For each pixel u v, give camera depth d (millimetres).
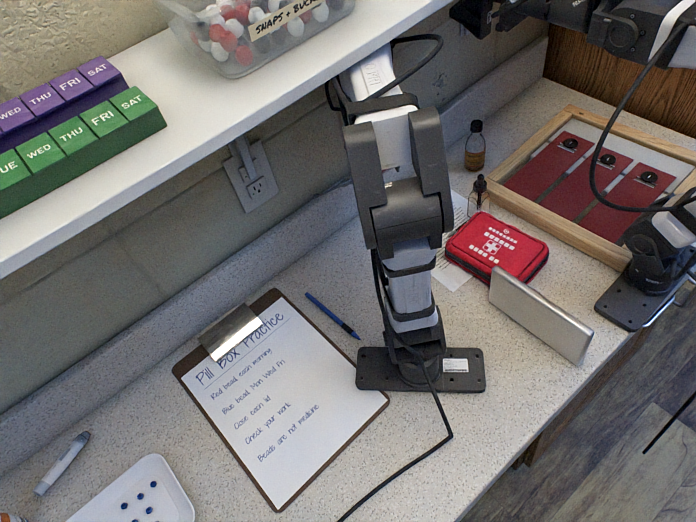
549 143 1066
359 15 582
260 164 830
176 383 879
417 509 708
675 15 567
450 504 706
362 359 838
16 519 751
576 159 1022
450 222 506
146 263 799
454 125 1103
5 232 445
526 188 995
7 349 729
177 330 894
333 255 999
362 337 879
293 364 863
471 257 896
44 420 815
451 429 765
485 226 927
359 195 489
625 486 1370
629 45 603
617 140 1041
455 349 825
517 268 865
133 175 468
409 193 500
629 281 846
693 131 1057
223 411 831
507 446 740
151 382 888
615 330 822
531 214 955
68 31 568
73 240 701
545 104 1173
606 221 920
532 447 1214
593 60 1132
